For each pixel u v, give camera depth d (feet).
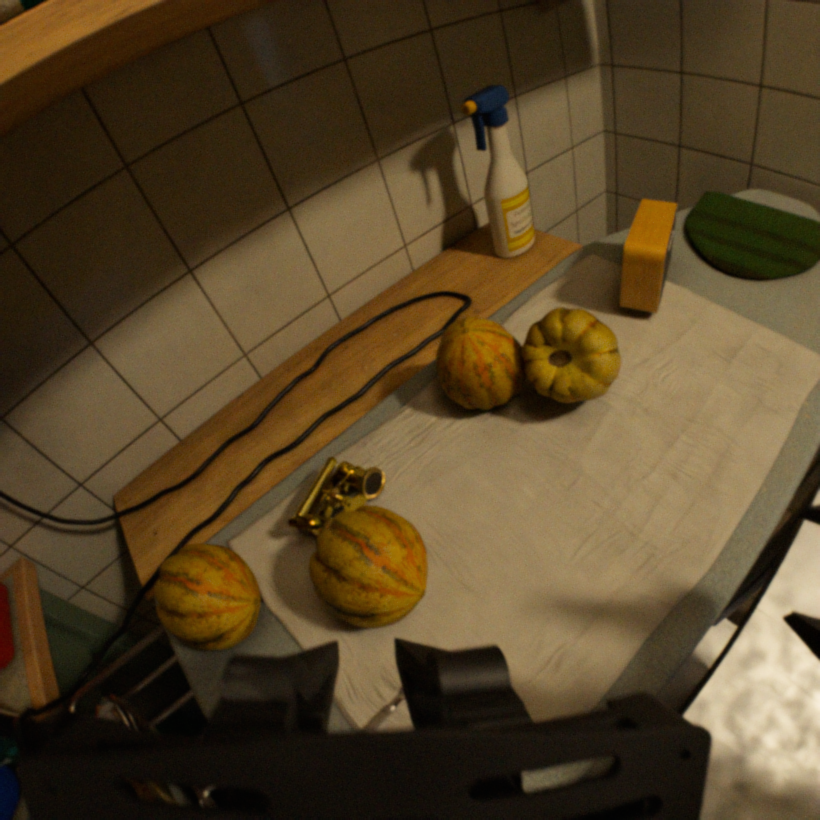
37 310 1.404
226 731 0.292
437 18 1.781
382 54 1.740
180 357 1.893
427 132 2.097
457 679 0.371
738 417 1.320
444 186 2.335
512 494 1.392
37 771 0.205
